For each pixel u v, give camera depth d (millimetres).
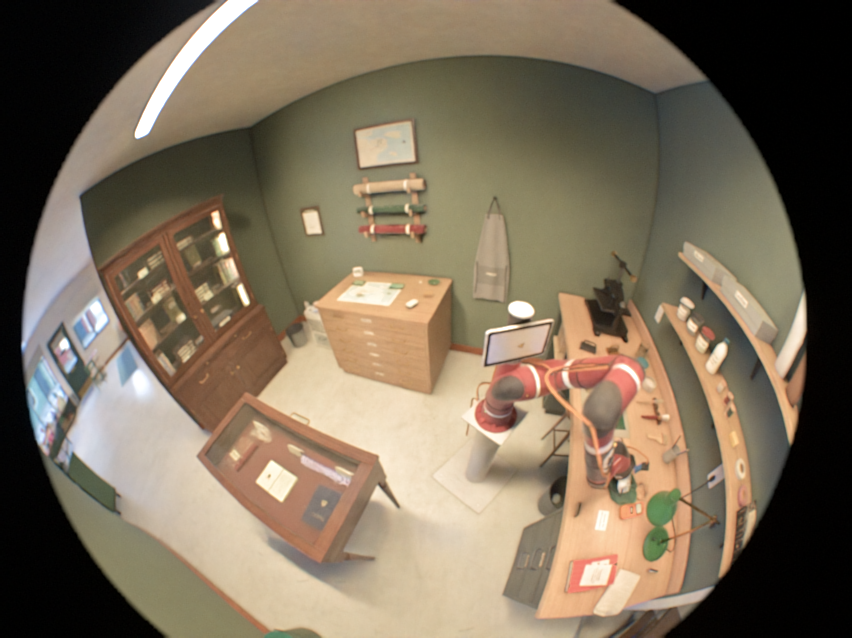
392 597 984
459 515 1457
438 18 454
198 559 896
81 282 1940
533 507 1405
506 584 922
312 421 2179
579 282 1782
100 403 2082
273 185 2190
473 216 1814
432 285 2168
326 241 2467
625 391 443
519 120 1184
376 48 785
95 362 2567
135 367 2974
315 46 601
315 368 2731
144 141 554
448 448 1902
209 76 419
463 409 2184
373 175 1849
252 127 1717
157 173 999
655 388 1028
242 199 2083
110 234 761
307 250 2635
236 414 1139
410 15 425
